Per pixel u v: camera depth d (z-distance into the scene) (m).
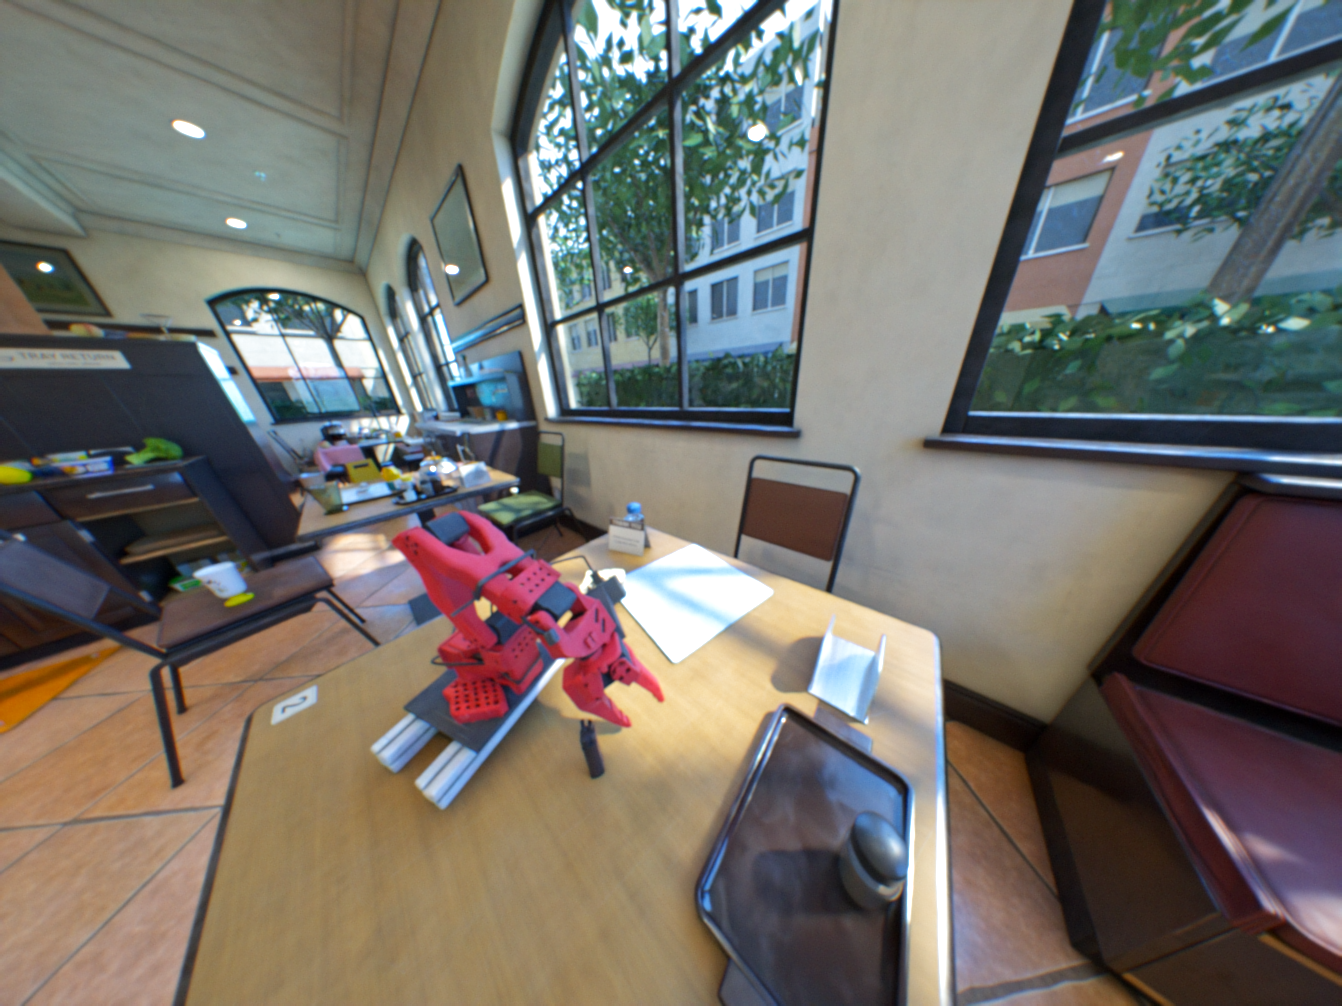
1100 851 0.556
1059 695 0.772
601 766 0.297
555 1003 0.185
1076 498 0.643
